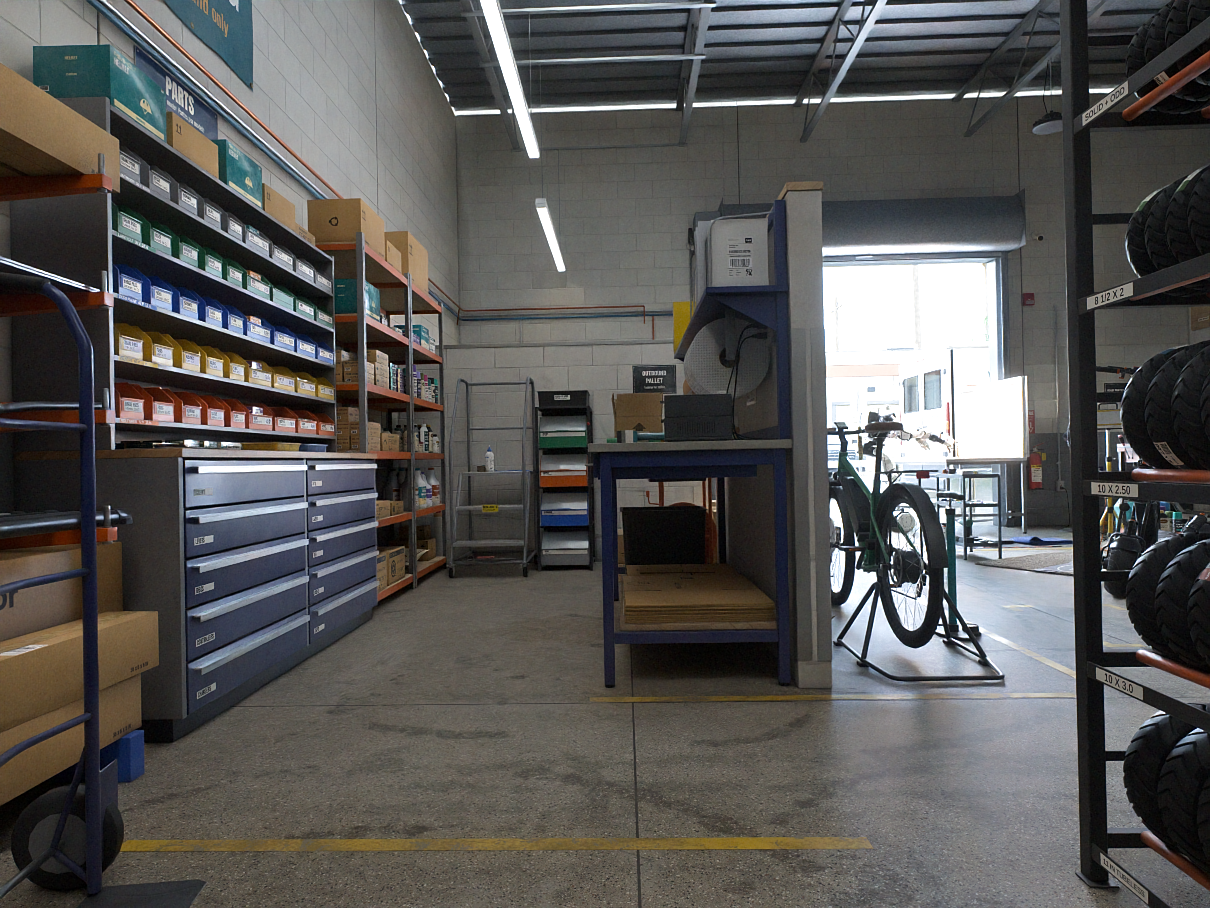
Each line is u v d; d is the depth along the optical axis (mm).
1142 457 1426
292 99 4419
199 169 2858
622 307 8710
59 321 2342
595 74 7987
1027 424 7805
